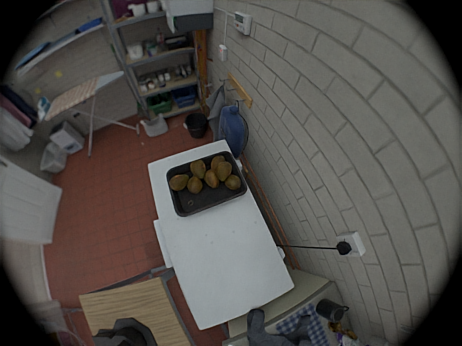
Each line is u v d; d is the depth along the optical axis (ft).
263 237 2.144
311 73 1.222
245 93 2.583
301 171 1.957
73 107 4.568
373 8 0.412
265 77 1.931
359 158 1.077
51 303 2.257
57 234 3.845
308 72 1.249
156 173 2.478
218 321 1.563
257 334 1.367
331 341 1.240
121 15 2.515
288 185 2.389
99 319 1.133
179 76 5.523
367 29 0.550
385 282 0.891
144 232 4.467
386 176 0.860
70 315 2.527
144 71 5.147
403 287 0.673
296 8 0.936
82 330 2.383
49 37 1.865
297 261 2.825
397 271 0.772
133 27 3.428
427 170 0.525
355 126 1.020
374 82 0.717
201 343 3.022
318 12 0.789
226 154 2.546
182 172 2.469
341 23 0.690
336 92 1.066
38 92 2.950
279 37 1.343
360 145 1.031
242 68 2.399
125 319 1.209
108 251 4.008
